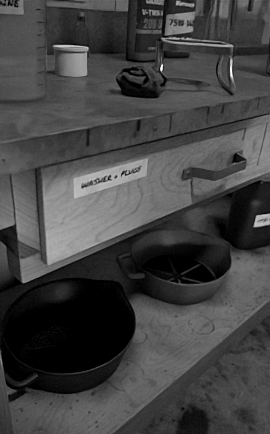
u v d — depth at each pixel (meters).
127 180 0.486
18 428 0.787
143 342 1.013
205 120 0.524
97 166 0.441
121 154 0.460
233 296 1.202
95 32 1.027
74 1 0.957
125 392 0.876
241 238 1.421
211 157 0.603
